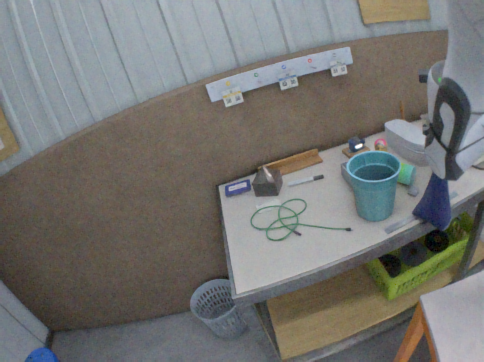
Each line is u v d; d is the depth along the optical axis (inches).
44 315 62.98
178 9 38.90
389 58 40.85
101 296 59.94
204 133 44.34
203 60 43.76
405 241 28.00
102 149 43.23
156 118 42.13
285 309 49.70
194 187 48.74
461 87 9.43
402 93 44.28
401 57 40.82
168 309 64.07
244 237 35.73
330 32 43.08
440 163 15.19
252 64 43.62
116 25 38.22
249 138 45.65
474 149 13.74
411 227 27.71
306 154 45.71
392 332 43.95
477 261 39.41
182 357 54.08
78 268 54.96
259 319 31.39
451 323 15.89
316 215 34.92
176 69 43.92
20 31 34.36
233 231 37.35
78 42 38.63
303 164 44.94
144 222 50.99
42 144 46.21
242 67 43.64
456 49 8.52
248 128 44.80
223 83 40.24
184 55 42.44
